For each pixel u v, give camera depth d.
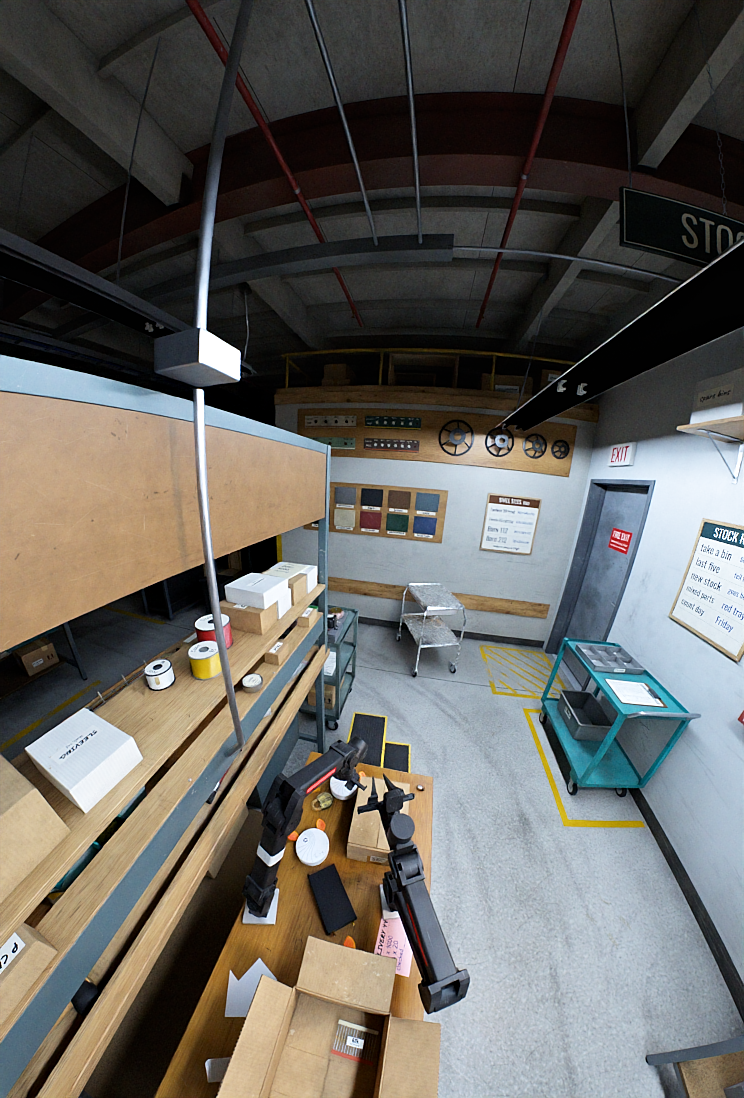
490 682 2.664
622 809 1.383
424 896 0.481
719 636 1.111
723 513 1.149
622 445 2.019
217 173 0.282
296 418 3.055
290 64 0.534
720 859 0.774
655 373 1.620
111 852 0.382
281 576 1.170
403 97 0.680
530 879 1.097
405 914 0.507
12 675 1.759
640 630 1.739
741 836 0.728
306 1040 0.325
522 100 0.612
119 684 1.082
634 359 0.827
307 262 1.342
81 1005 0.224
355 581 3.504
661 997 0.522
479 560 3.141
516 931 0.888
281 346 3.644
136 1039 0.389
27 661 1.787
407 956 0.498
